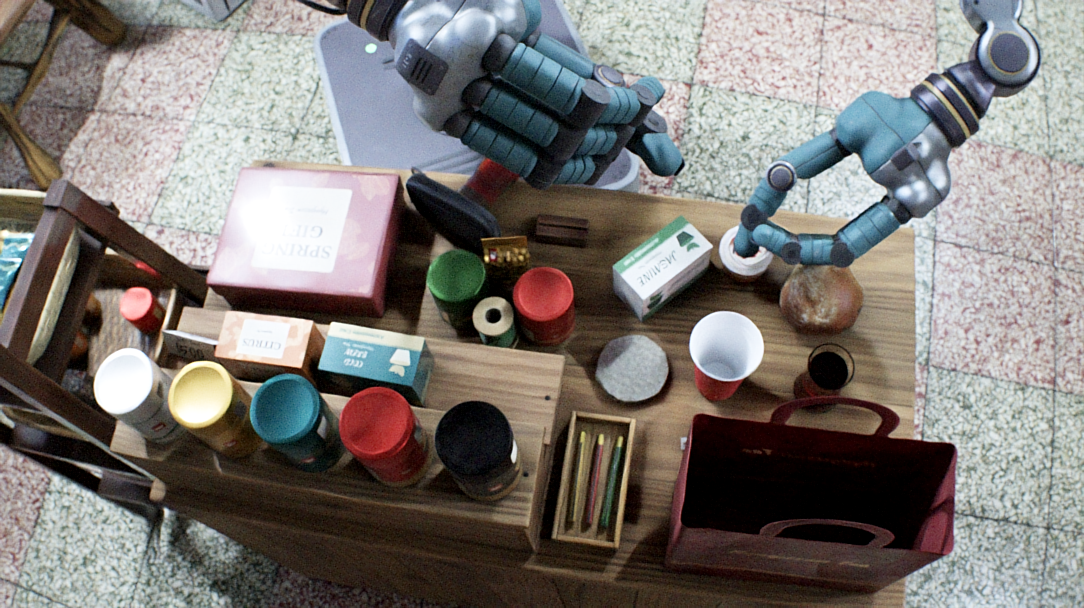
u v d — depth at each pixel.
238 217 1.152
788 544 0.797
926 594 1.651
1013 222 1.946
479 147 0.755
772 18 2.211
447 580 1.267
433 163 1.765
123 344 1.346
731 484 1.024
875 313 1.115
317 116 2.184
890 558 0.800
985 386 1.803
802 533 1.018
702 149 2.069
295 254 1.123
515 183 1.222
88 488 1.549
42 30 2.420
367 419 0.849
